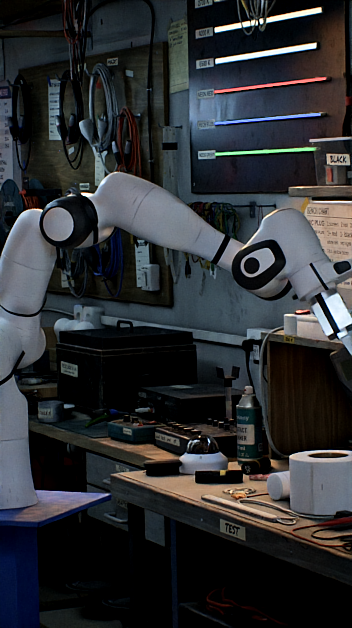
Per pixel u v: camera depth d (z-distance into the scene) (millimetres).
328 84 4662
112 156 5954
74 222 3610
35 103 6571
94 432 4801
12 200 6445
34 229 3709
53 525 6103
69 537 5530
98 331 5340
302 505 3580
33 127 6602
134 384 5148
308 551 3298
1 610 3812
